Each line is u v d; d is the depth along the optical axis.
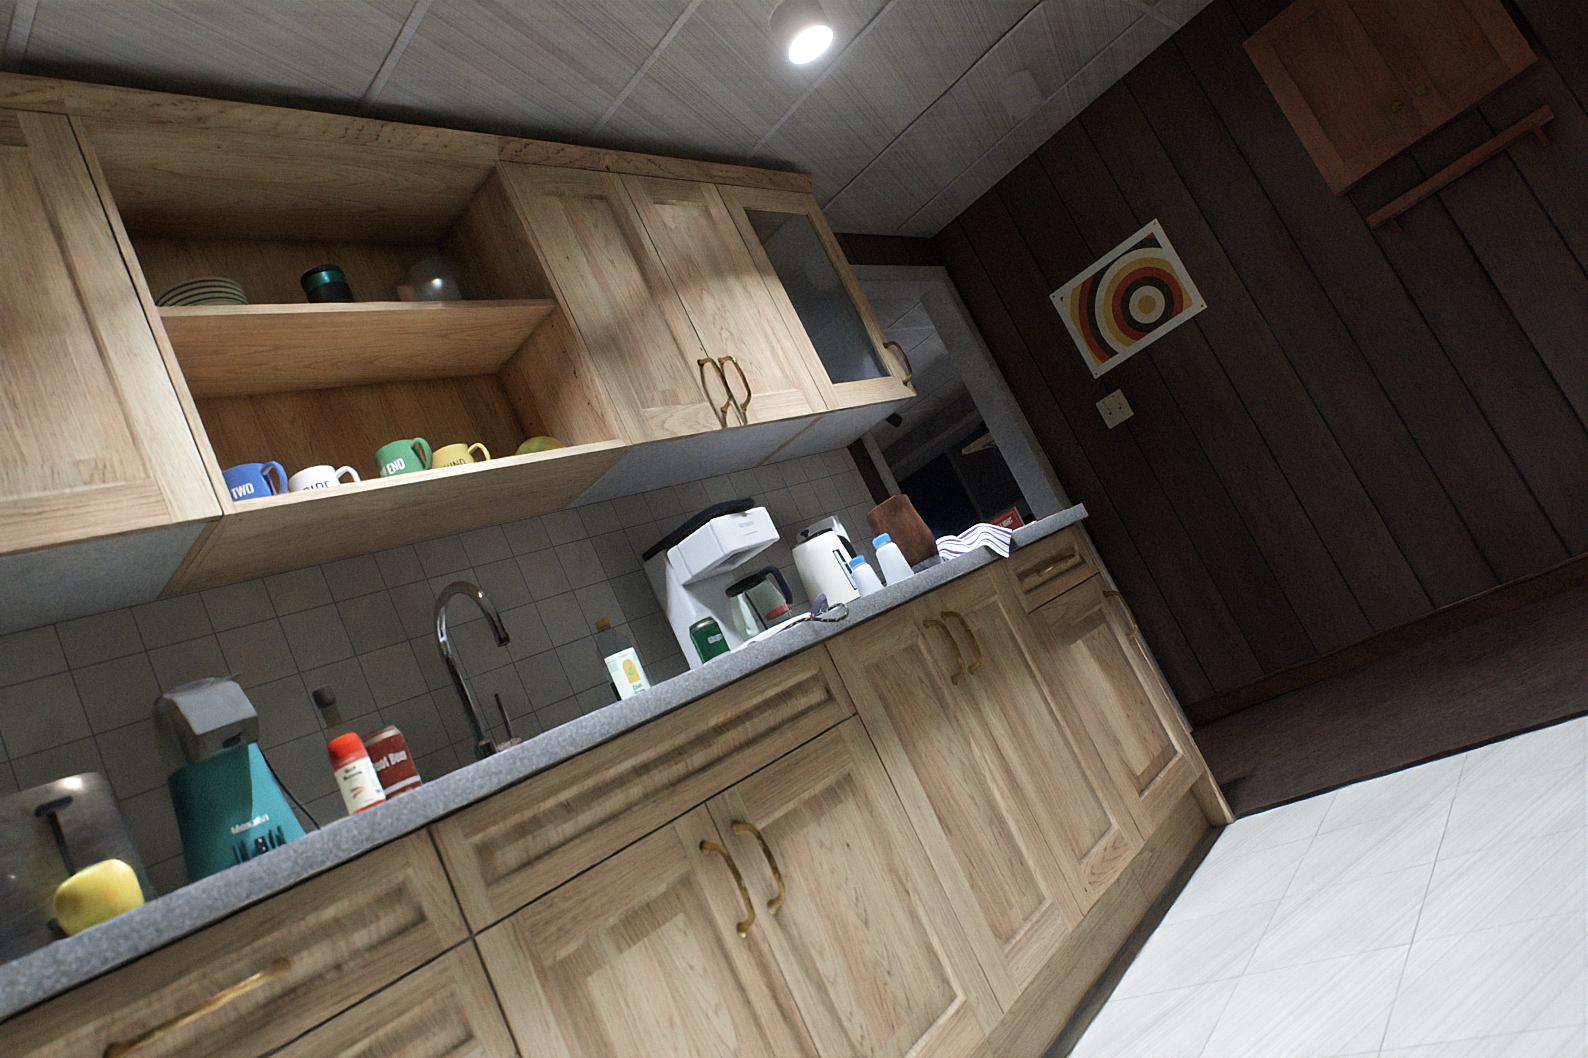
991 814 2.052
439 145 2.200
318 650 1.882
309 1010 1.116
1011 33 3.153
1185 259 3.825
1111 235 3.977
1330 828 2.347
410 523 1.987
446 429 2.257
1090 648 2.613
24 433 1.420
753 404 2.551
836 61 2.830
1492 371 3.303
